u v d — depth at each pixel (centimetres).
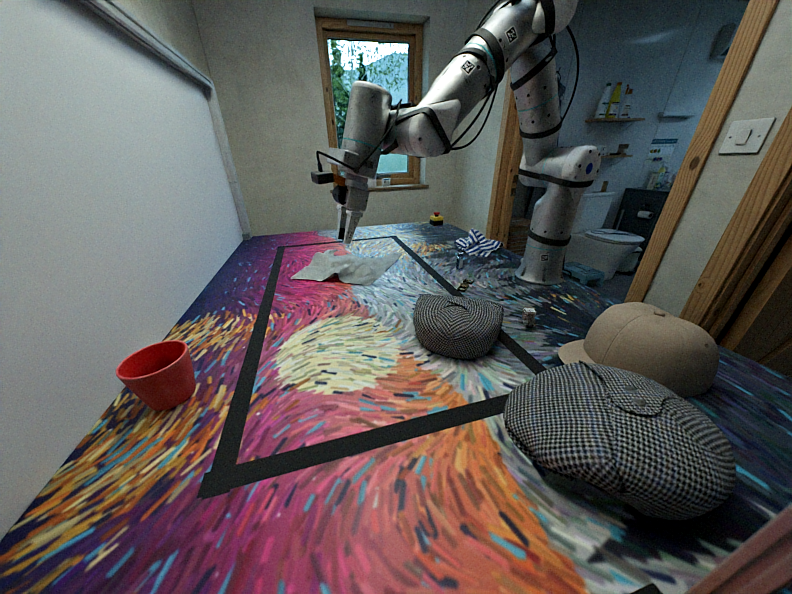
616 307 58.1
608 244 255.6
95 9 62.1
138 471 40.9
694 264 93.8
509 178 182.5
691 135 287.0
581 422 37.6
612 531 32.8
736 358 59.0
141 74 79.4
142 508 36.5
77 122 54.3
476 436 44.4
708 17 238.1
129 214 65.6
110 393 52.9
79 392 46.6
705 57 253.4
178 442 45.0
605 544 31.8
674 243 98.3
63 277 46.8
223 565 31.1
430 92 57.9
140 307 64.8
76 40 57.1
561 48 219.7
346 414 49.0
